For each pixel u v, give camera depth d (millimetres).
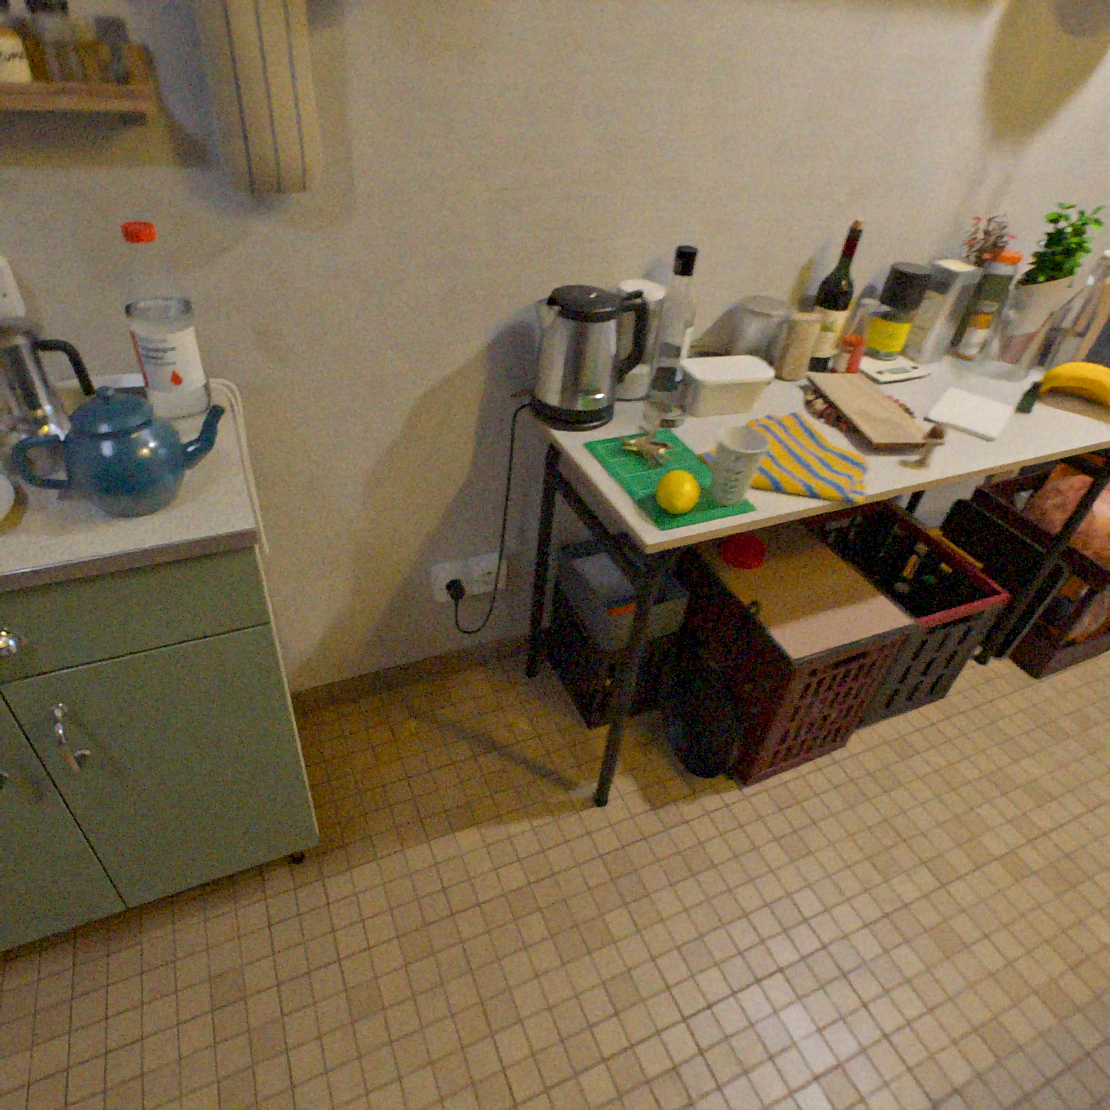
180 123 945
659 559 1137
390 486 1419
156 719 983
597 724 1704
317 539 1422
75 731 939
